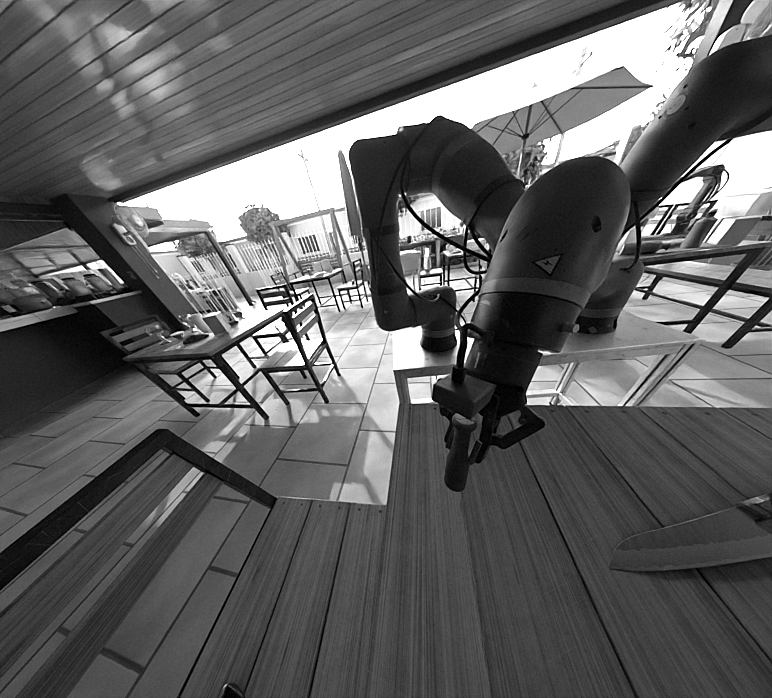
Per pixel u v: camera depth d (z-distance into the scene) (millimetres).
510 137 3211
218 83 1308
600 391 1266
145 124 1525
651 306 2028
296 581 469
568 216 172
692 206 1486
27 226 2820
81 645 292
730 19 1282
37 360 2455
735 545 245
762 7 1146
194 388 1810
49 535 280
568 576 252
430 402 1264
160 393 2231
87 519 1123
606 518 290
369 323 2973
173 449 424
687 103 308
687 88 304
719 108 297
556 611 232
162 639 701
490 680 205
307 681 358
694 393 1146
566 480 338
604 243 172
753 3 1163
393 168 418
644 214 423
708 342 1468
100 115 1370
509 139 3249
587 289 182
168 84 1248
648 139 354
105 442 1669
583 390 1294
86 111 1319
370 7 1050
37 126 1358
